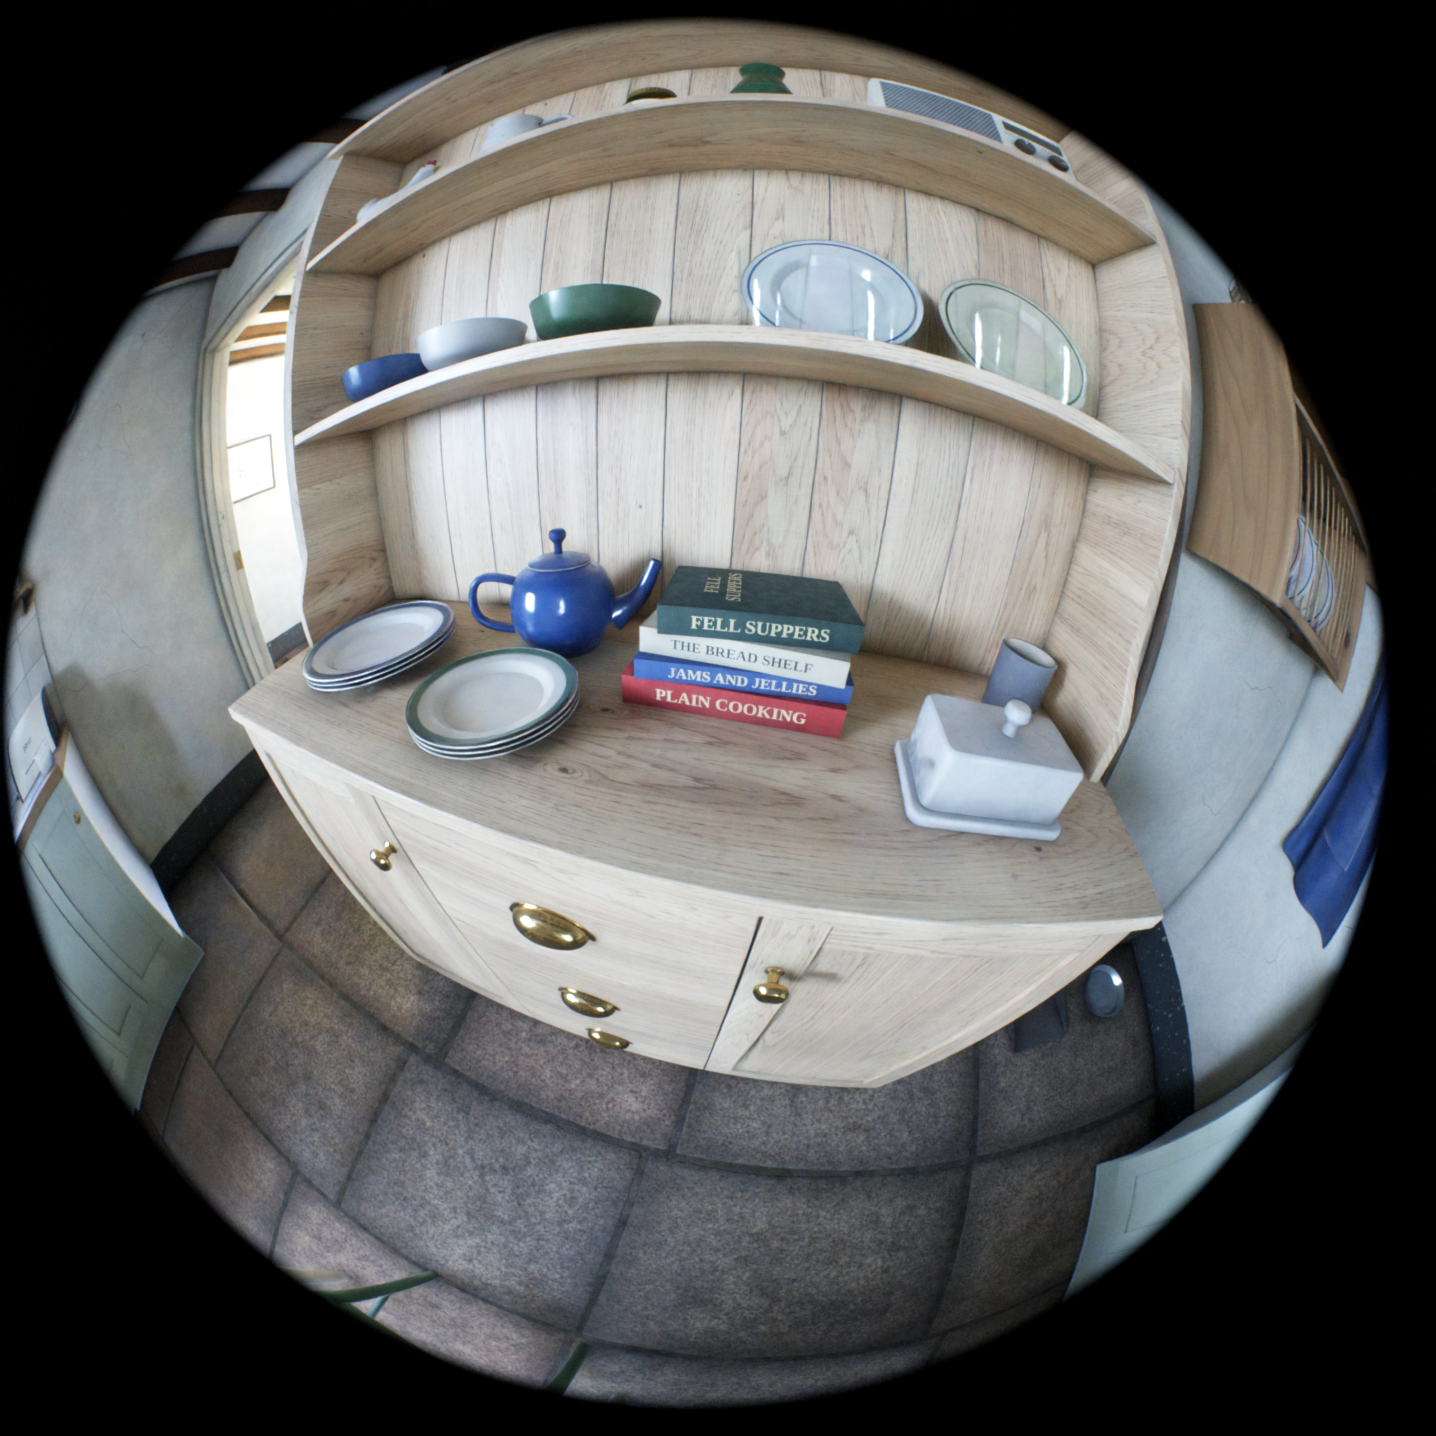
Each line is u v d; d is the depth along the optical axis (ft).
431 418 1.706
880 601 1.817
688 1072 2.599
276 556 6.923
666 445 1.647
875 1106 2.252
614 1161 1.918
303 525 1.559
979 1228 0.964
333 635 1.722
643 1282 0.991
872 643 1.936
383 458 1.874
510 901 1.339
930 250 0.845
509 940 1.607
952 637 1.810
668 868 0.972
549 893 1.211
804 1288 0.888
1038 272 0.696
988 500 1.427
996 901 0.864
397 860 1.496
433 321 1.360
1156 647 1.300
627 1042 2.281
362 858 1.766
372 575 2.193
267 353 3.527
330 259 0.679
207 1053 1.142
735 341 0.920
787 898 0.912
